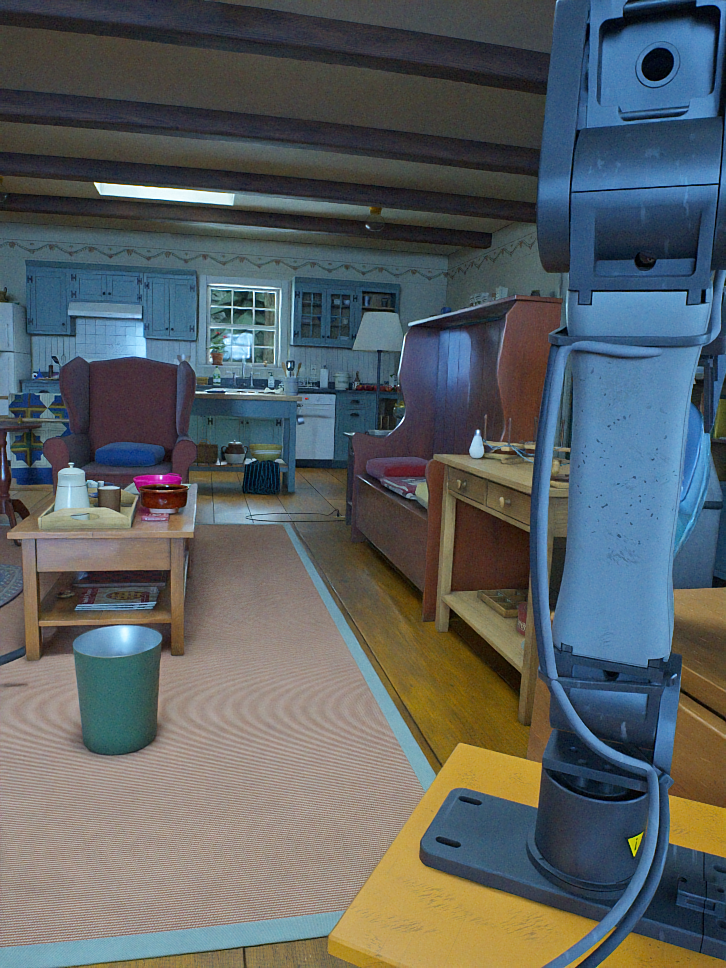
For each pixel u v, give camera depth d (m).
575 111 0.287
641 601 0.345
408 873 0.396
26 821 1.485
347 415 7.942
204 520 4.819
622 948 0.344
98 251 7.652
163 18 2.884
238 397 5.931
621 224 0.284
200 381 7.836
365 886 0.384
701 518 2.428
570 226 0.296
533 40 3.148
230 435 7.694
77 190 6.066
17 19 2.826
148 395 4.318
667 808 0.333
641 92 0.314
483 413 3.570
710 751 0.533
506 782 0.494
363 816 1.564
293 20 2.997
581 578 0.356
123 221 7.263
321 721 2.005
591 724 0.379
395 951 0.339
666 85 0.309
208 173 5.351
